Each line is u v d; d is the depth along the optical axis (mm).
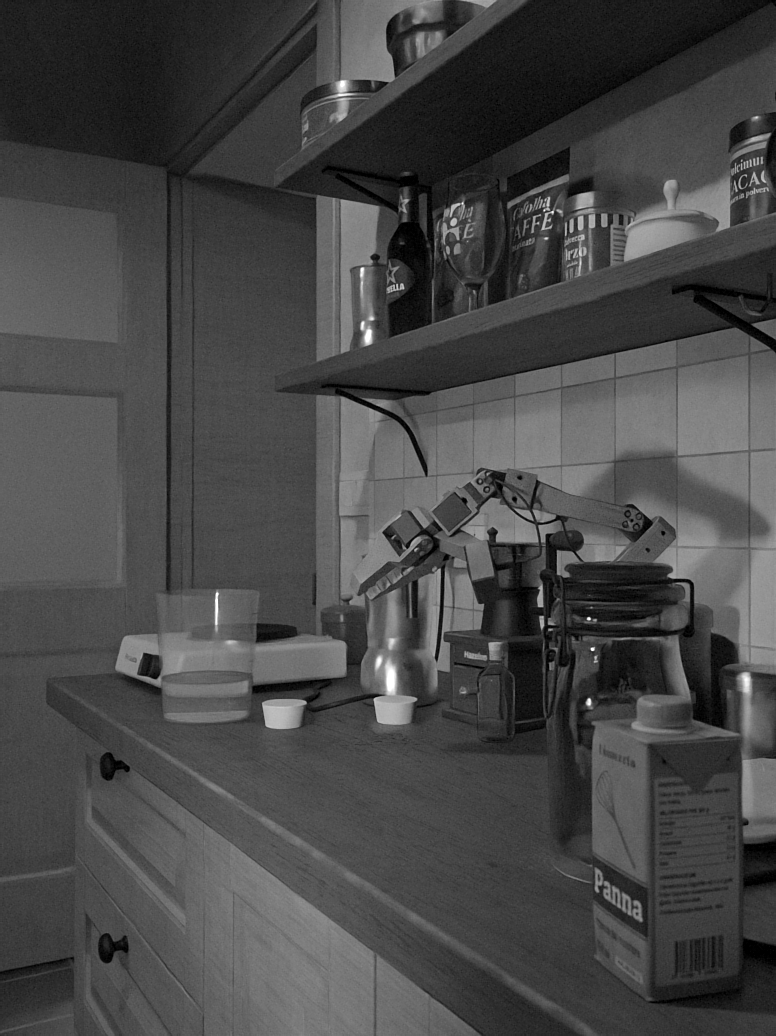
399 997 676
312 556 3024
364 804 816
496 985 513
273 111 2399
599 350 1214
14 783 2582
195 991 1030
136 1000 1230
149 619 2737
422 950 575
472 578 904
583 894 619
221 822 855
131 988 1253
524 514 1376
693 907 485
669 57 1157
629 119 1223
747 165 920
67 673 2642
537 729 1116
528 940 551
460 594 1510
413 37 1337
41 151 2618
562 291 984
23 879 2591
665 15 1063
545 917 583
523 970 514
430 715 1197
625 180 1228
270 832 765
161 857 1137
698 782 486
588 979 504
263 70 2210
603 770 516
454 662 1174
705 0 1033
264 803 819
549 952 536
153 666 1322
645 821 481
